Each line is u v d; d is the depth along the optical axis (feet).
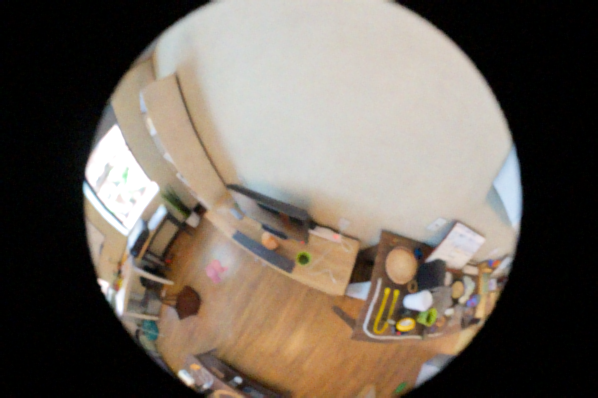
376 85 0.688
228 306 2.891
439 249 1.239
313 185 2.118
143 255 1.960
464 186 0.694
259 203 2.019
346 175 1.653
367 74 0.644
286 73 0.898
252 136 1.835
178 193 4.255
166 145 1.698
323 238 2.843
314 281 2.245
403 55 0.319
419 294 0.960
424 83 0.406
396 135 0.943
